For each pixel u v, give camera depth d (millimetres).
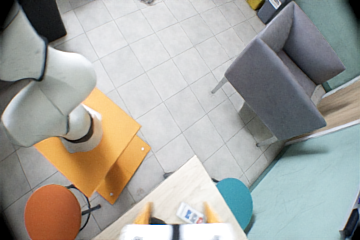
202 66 1763
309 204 865
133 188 1319
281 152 1702
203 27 1901
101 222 1203
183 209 650
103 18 1621
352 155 894
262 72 1140
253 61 1142
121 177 1306
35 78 342
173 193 674
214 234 143
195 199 689
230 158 1585
